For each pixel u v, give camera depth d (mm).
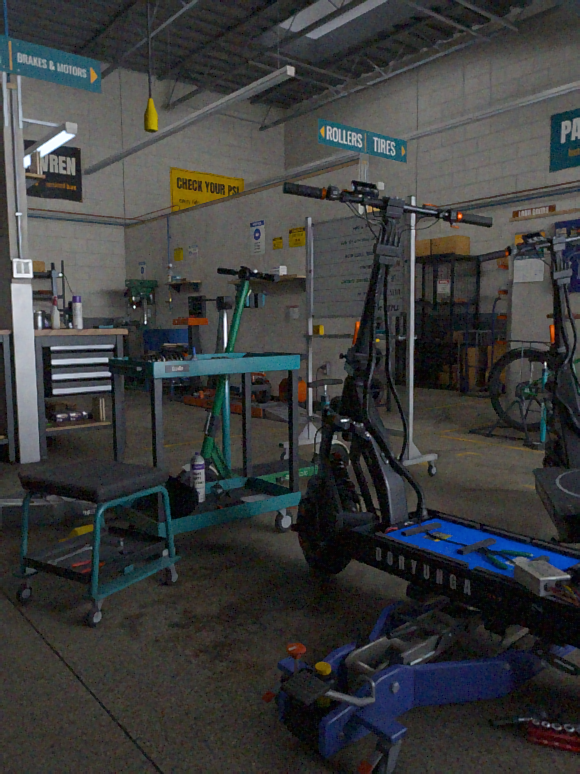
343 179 6229
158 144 10339
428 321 9618
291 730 1390
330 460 2290
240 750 1383
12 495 3022
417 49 9363
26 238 4206
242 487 3062
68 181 9469
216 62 9689
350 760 1348
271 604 2102
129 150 8214
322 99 11068
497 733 1432
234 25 8495
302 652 1374
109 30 8508
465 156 8914
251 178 11526
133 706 1546
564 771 1309
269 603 2109
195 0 6772
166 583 2280
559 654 1667
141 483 2085
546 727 1405
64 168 9418
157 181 10375
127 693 1601
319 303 4180
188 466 3009
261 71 10151
